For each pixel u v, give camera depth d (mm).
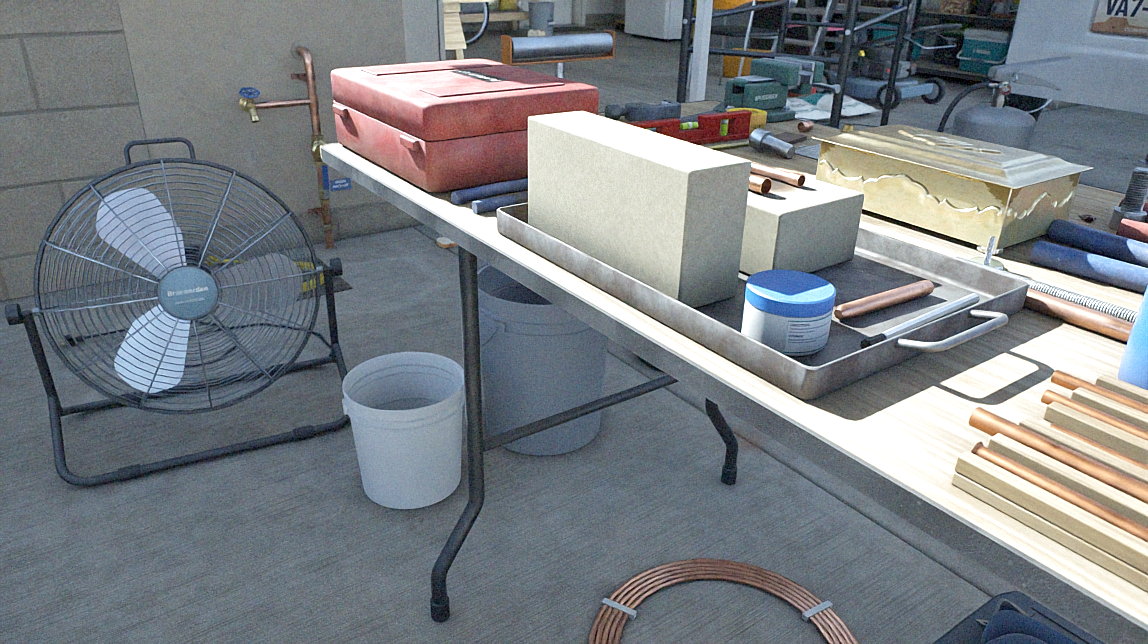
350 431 1810
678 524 1547
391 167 989
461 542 1275
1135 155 4470
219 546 1462
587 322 663
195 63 2473
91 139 2387
